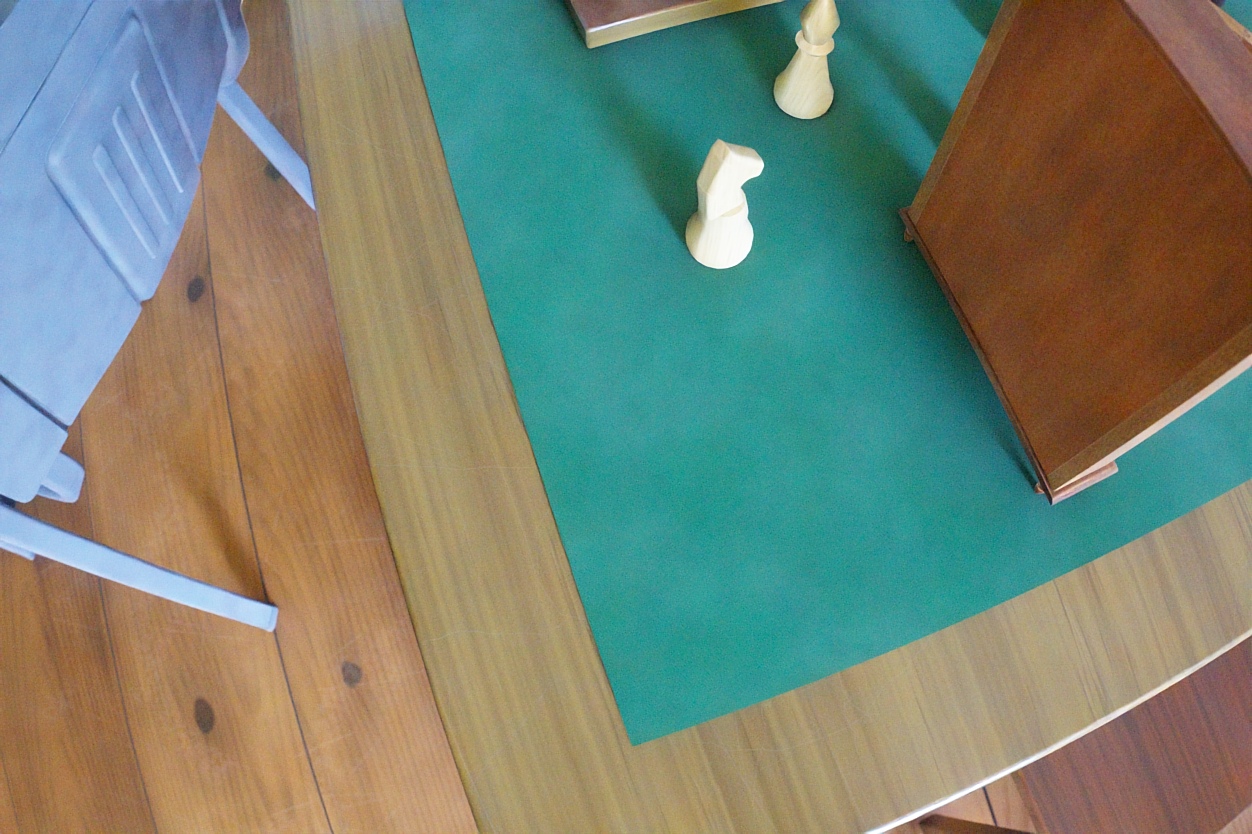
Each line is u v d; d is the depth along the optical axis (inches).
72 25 15.26
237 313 45.74
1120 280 8.82
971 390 12.98
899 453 12.68
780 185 14.03
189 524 42.15
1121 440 9.84
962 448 12.70
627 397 12.92
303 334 45.31
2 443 18.50
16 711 38.74
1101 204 8.63
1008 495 12.48
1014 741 11.42
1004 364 12.08
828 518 12.39
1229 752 21.94
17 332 17.75
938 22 15.29
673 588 12.10
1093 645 11.81
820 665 11.77
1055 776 22.00
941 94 14.71
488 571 12.18
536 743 11.48
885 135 14.38
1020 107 9.33
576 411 12.86
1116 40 7.25
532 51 14.92
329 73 14.89
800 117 14.42
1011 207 10.41
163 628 40.48
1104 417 10.05
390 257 13.66
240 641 40.39
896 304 13.40
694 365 13.07
